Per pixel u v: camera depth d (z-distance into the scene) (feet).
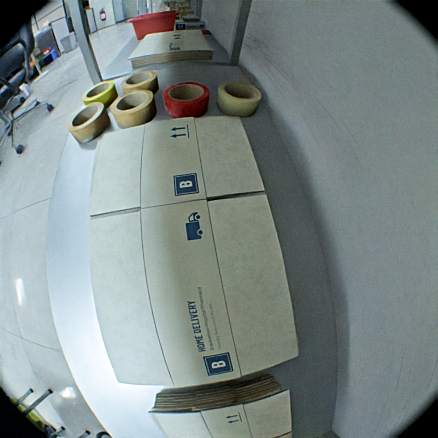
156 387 0.569
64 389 0.694
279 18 0.806
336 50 0.572
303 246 0.914
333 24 0.432
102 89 1.054
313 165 1.262
